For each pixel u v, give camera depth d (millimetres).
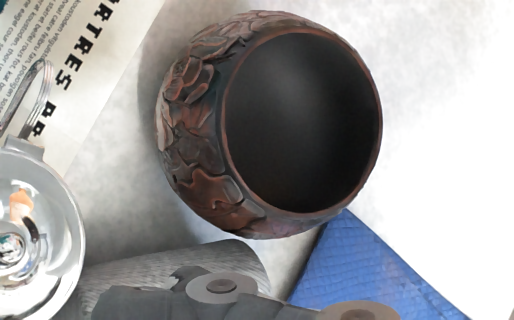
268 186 430
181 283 255
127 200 411
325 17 457
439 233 489
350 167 419
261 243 441
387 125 474
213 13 430
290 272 448
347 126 428
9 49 386
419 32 483
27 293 320
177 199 422
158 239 418
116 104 409
